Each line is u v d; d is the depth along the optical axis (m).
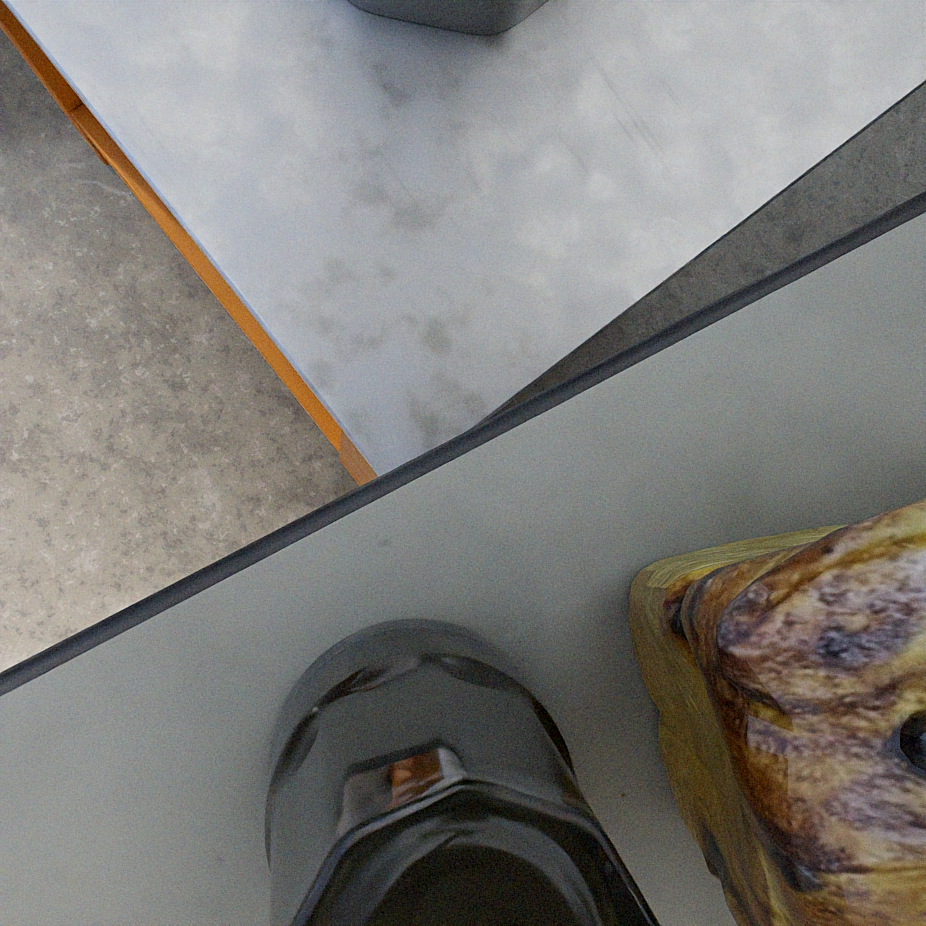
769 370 0.296
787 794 0.173
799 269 0.300
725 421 0.294
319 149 0.399
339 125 0.400
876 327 0.301
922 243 0.304
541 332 0.409
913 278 0.303
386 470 0.399
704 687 0.219
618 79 0.417
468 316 0.405
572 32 0.415
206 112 0.393
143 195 0.751
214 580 0.273
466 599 0.282
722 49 0.423
